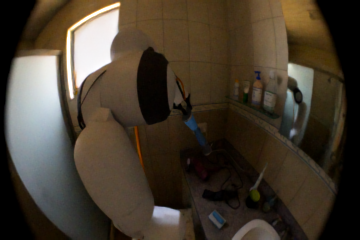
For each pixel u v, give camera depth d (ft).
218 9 1.877
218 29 2.119
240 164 2.525
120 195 0.315
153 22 1.789
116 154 0.315
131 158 0.394
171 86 0.453
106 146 0.290
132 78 0.370
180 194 3.970
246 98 1.973
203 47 2.246
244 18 1.476
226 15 1.969
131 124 0.486
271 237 0.652
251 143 2.148
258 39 1.351
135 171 0.404
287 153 1.054
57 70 1.139
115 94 0.372
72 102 1.806
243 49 1.906
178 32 2.002
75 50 1.530
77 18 1.012
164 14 1.761
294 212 0.533
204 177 2.214
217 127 3.177
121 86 0.368
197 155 3.208
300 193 0.546
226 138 3.315
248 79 2.008
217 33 2.159
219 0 1.754
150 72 0.371
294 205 0.600
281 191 1.054
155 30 1.876
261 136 1.802
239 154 2.579
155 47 0.765
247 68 1.956
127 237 2.663
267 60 1.307
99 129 0.307
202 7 1.818
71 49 1.389
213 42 2.238
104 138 0.297
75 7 0.798
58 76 1.225
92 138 0.272
